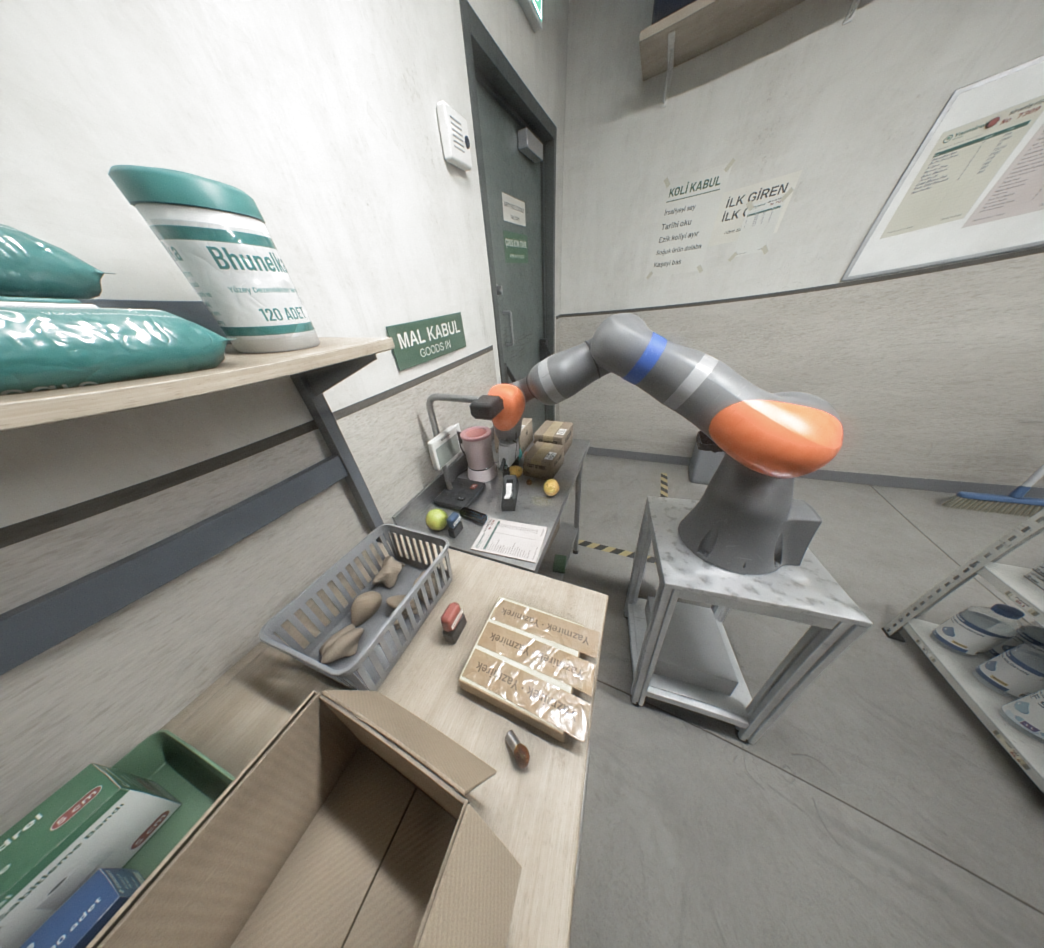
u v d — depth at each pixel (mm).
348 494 803
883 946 870
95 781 437
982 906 922
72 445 443
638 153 1779
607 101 1740
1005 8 1380
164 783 508
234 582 613
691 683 1121
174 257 387
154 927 322
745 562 786
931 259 1639
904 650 1350
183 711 583
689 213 1813
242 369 351
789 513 767
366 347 485
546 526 953
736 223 1771
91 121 444
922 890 928
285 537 679
